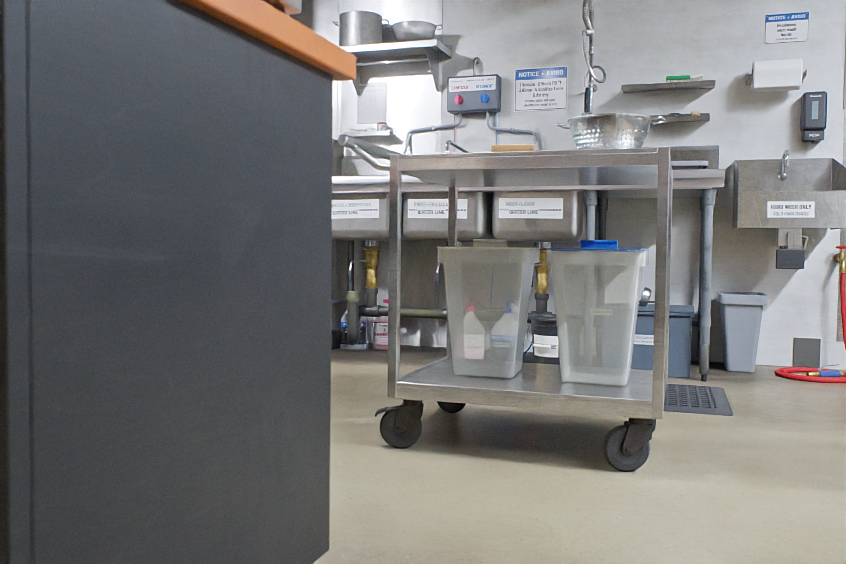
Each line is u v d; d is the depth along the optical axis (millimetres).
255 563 1029
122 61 763
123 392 776
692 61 4064
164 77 825
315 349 1182
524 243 4385
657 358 1984
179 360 862
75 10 703
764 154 3970
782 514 1738
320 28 4740
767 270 3985
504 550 1512
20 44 646
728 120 4019
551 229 3692
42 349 676
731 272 4041
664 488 1917
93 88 727
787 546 1551
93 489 740
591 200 3593
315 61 1127
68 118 698
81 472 724
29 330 663
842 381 3474
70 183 702
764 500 1834
